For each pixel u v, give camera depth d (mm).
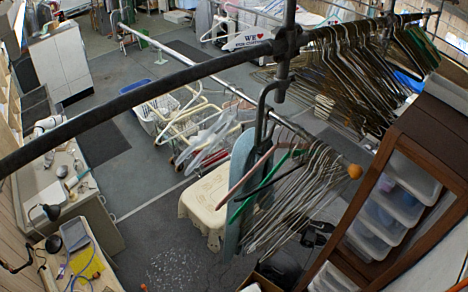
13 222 1327
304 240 2016
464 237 390
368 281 897
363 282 896
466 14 1700
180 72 420
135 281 2115
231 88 783
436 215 806
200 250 2371
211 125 3610
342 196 2799
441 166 490
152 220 2577
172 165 3099
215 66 449
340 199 2776
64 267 1361
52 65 3415
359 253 958
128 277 2135
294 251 2366
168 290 2082
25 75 3759
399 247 960
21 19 584
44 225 1518
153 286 2097
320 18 2118
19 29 470
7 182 1543
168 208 2685
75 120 335
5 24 313
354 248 975
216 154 2688
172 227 2531
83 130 346
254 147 815
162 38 5958
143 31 5563
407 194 698
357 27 686
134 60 5117
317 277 1291
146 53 5343
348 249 974
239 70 4720
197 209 2221
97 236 1994
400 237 750
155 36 6088
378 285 810
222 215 2188
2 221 1151
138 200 2740
